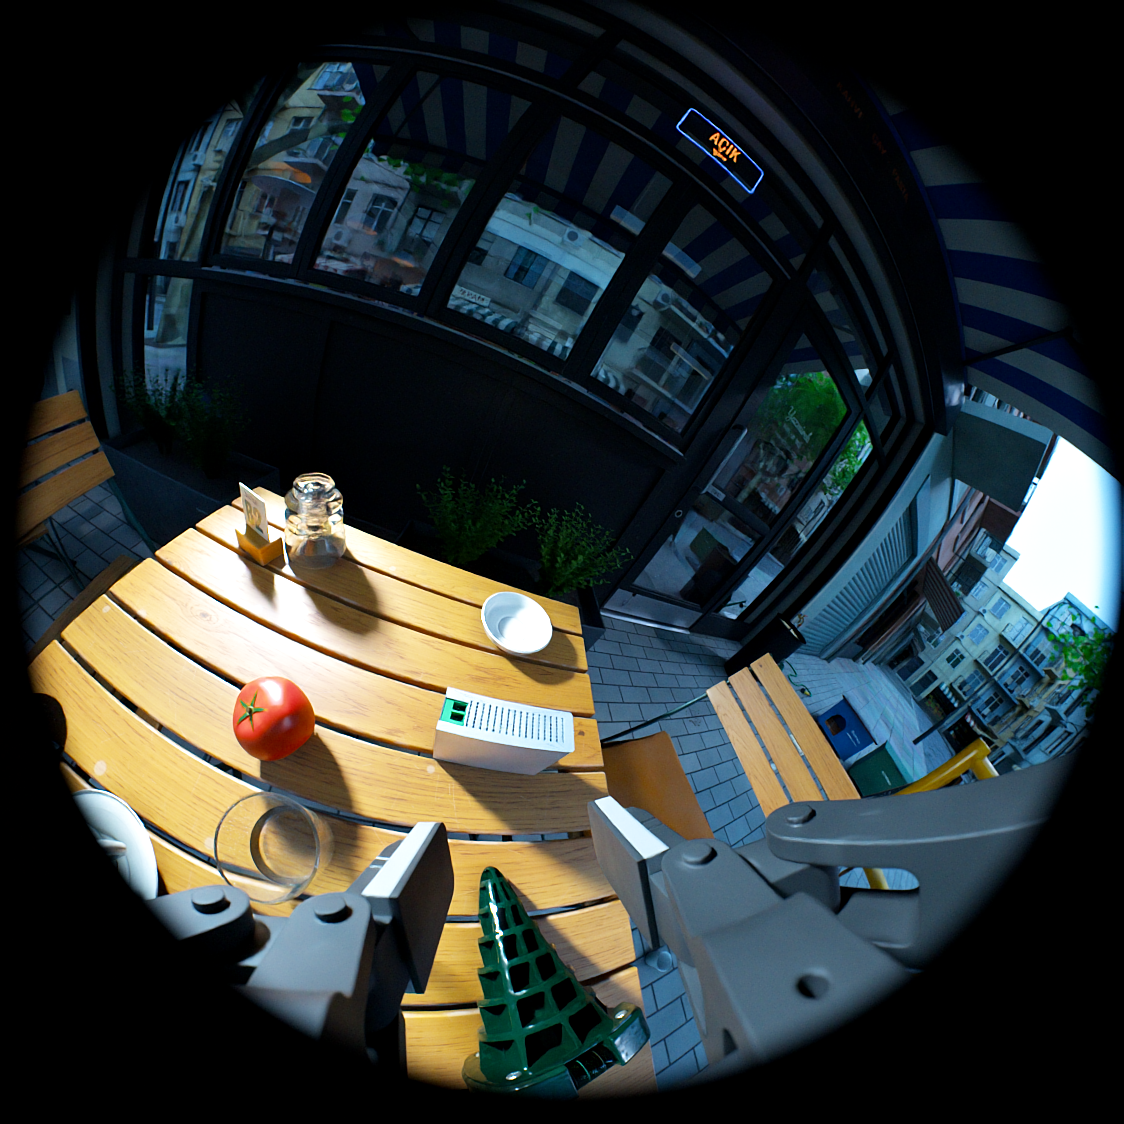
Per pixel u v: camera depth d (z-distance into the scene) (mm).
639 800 402
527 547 1383
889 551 2165
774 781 335
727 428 1131
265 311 521
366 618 254
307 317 605
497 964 53
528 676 308
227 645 135
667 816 386
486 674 283
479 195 502
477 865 126
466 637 310
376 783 142
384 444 975
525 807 182
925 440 1124
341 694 180
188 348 421
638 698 1250
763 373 979
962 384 696
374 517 1150
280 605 198
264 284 432
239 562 191
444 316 748
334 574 268
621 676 1330
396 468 1044
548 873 138
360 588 277
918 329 620
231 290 395
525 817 174
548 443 1099
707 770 1009
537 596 439
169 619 102
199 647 114
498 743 153
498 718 168
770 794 323
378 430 937
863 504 1590
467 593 368
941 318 478
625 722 1094
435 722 211
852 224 447
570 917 108
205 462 443
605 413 999
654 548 1498
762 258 677
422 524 921
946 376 679
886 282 571
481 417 995
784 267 681
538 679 311
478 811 163
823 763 299
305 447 875
